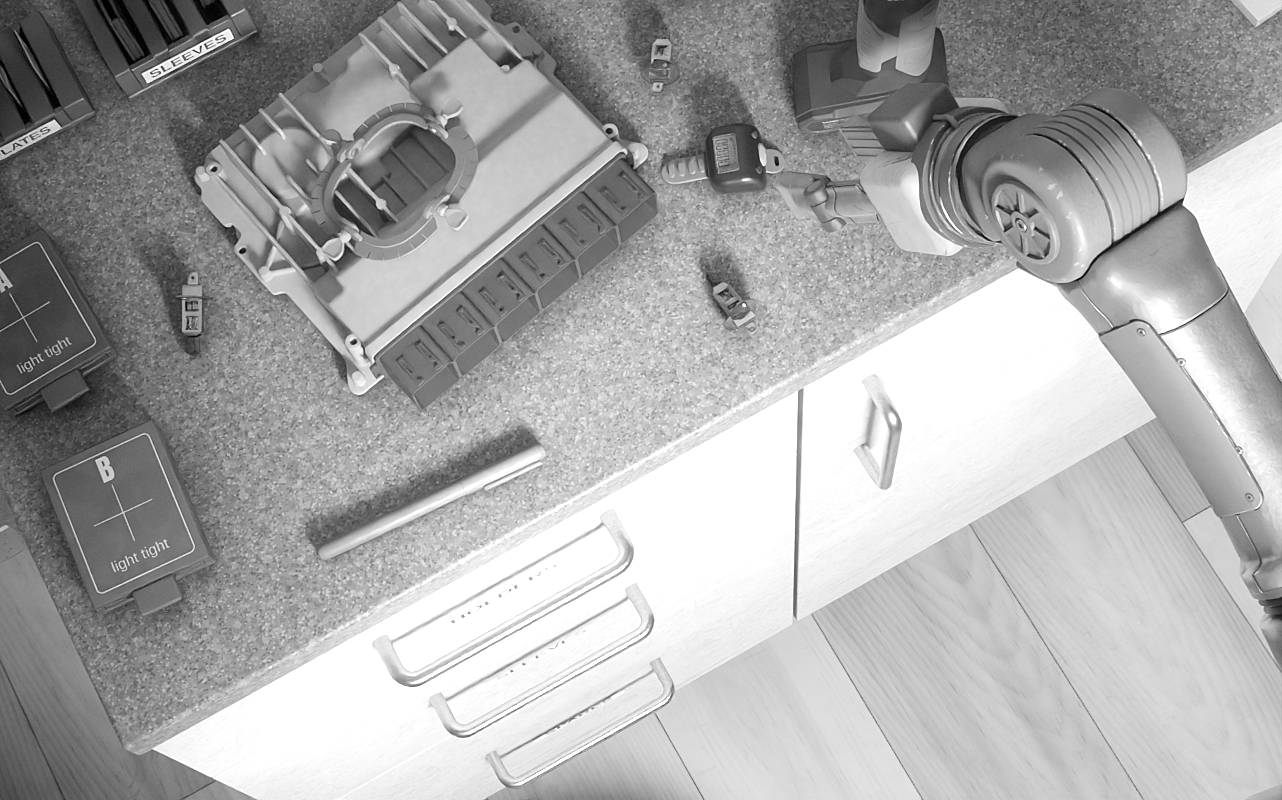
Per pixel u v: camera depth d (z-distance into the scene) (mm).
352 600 1194
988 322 1374
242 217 1261
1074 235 916
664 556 1478
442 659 1275
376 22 1295
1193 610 2063
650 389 1221
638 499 1311
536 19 1299
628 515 1332
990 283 1255
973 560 2092
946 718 2046
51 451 1233
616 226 1212
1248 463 925
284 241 1255
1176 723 2031
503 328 1229
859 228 1244
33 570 2151
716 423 1215
